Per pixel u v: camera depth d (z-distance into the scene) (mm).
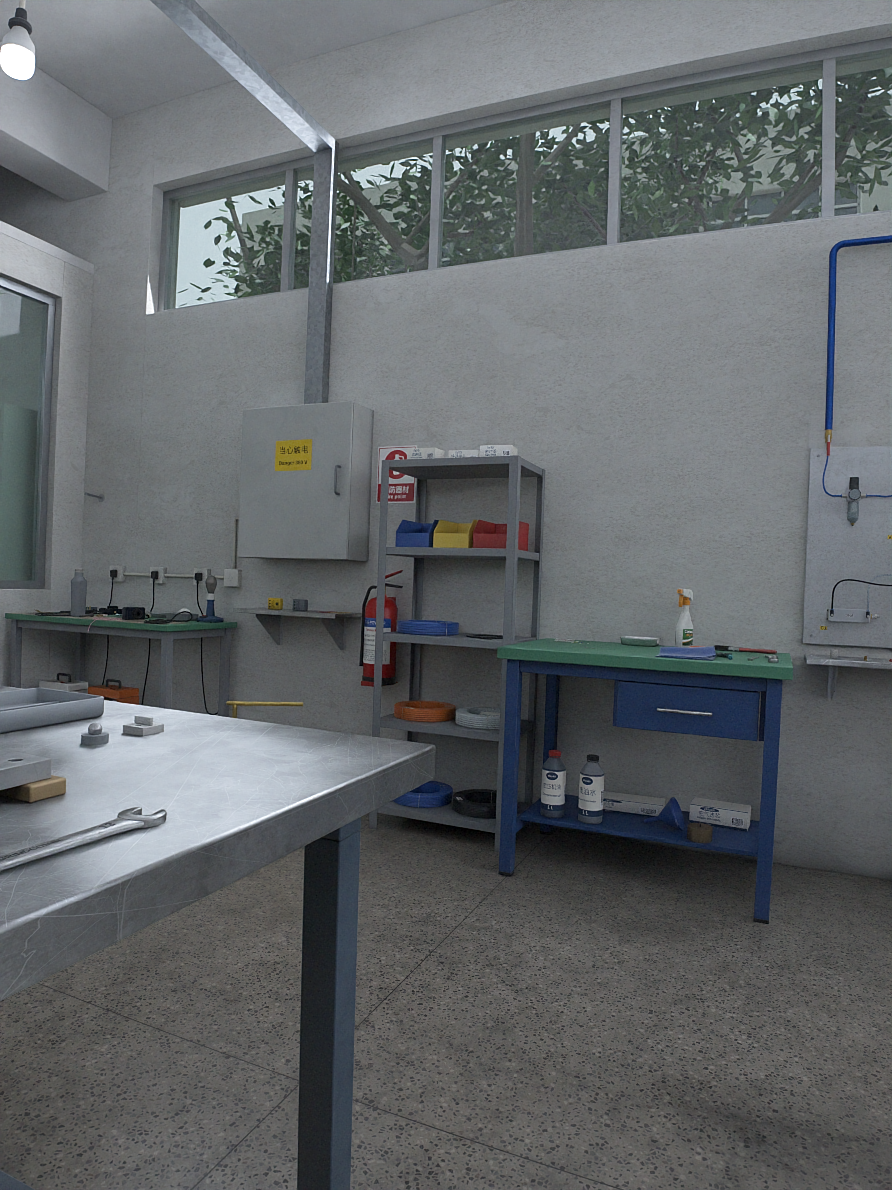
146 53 3656
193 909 2266
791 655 2813
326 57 3634
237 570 3796
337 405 3371
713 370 2924
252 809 520
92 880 386
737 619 2890
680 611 2975
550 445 3186
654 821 2731
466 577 3338
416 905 2367
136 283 4123
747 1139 1362
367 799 632
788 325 2814
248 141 3821
